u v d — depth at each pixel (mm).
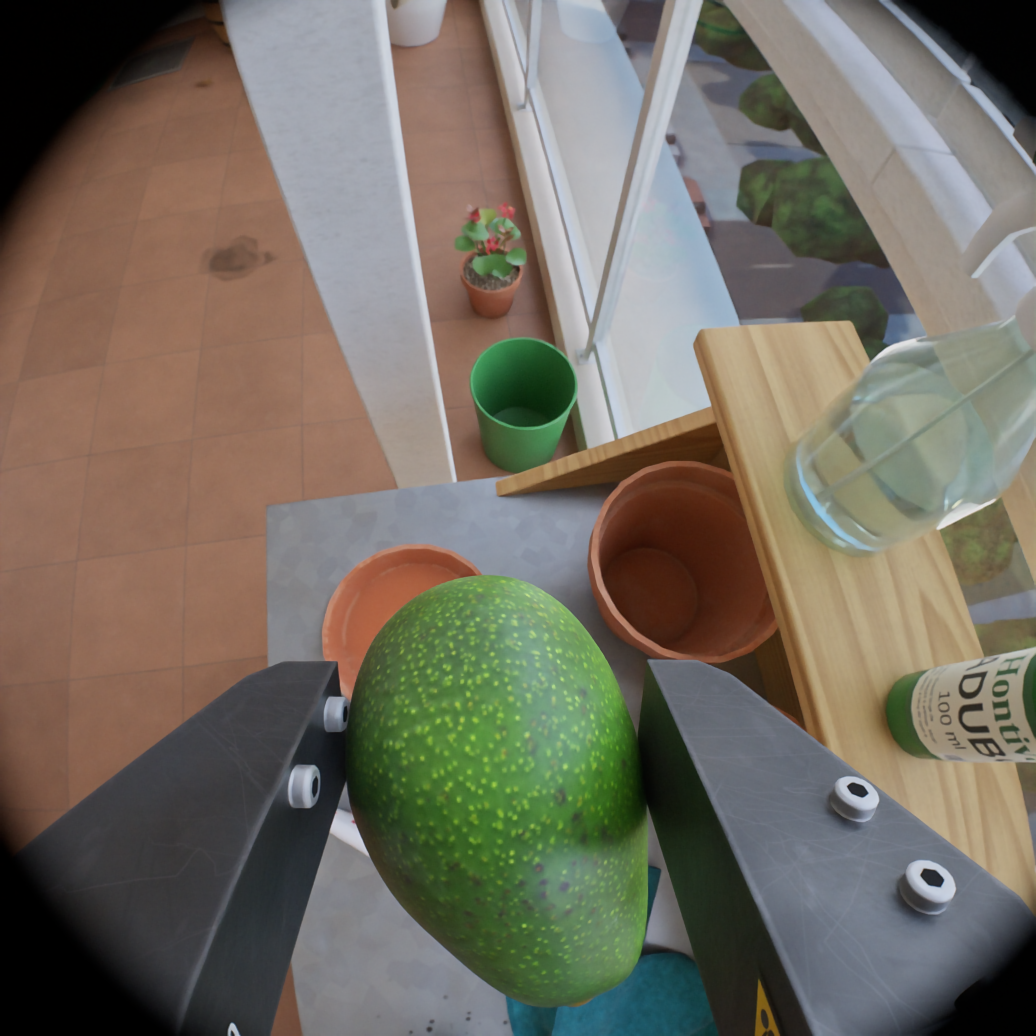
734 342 341
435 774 80
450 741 81
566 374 1295
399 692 87
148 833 60
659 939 384
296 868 75
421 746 82
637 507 418
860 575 295
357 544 468
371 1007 351
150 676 1193
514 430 1204
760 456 314
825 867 61
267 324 1544
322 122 290
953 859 61
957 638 287
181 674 1202
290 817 74
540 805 80
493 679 86
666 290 1714
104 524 1301
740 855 63
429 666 88
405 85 1985
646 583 474
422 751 82
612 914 89
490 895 79
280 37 239
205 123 1842
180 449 1389
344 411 1468
